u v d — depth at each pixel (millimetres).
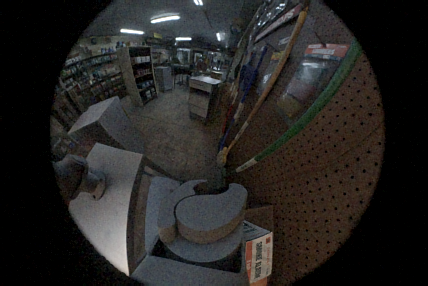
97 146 119
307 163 123
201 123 1636
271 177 234
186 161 1047
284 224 97
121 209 69
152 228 257
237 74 955
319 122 107
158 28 1297
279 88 271
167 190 520
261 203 222
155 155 958
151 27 1059
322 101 70
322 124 99
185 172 942
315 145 112
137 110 1434
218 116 1943
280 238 75
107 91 958
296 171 148
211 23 1335
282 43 197
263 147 336
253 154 405
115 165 130
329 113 79
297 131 133
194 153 1163
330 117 77
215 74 1477
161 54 3729
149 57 1064
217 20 1126
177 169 937
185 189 69
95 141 239
